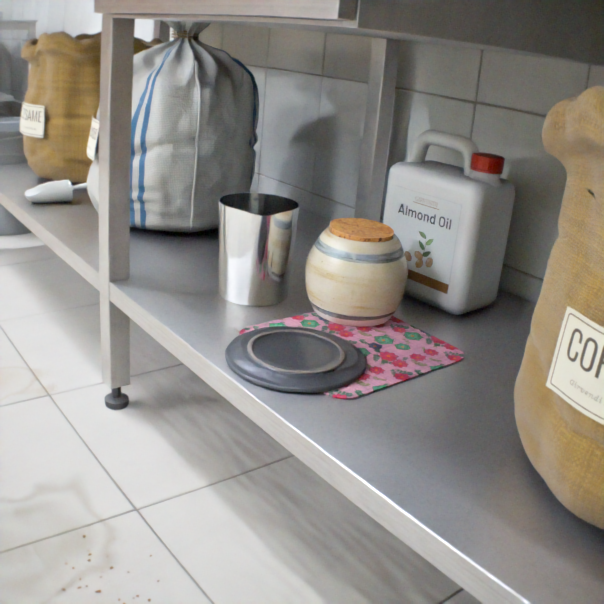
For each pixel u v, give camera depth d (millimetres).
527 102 1039
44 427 1015
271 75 1554
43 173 1526
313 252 920
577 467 529
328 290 895
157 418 1073
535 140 1040
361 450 646
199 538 823
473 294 975
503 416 724
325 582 769
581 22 696
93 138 1196
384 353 846
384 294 891
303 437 663
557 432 550
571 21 684
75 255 1107
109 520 835
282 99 1536
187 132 1138
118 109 921
